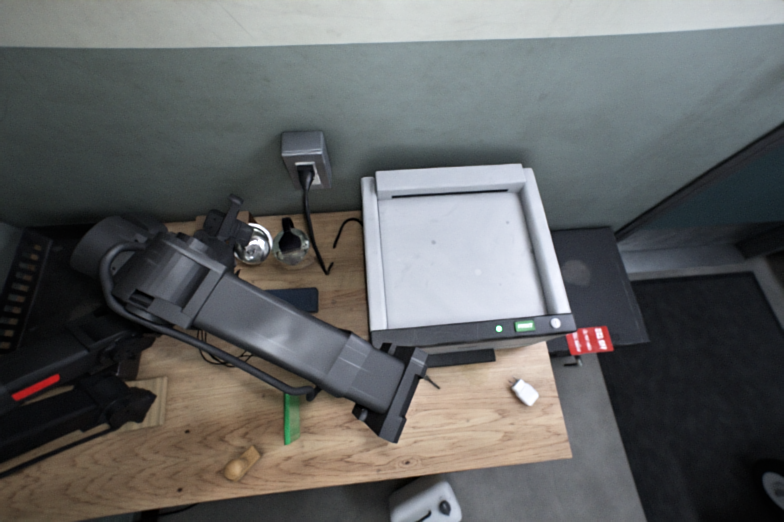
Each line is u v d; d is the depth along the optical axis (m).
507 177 0.686
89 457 0.672
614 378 1.468
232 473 0.607
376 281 0.614
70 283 0.788
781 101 0.659
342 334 0.317
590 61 0.526
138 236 0.324
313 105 0.556
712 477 1.351
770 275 1.677
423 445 0.701
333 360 0.308
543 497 1.308
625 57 0.525
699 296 1.616
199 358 0.744
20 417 0.488
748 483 1.350
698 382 1.476
